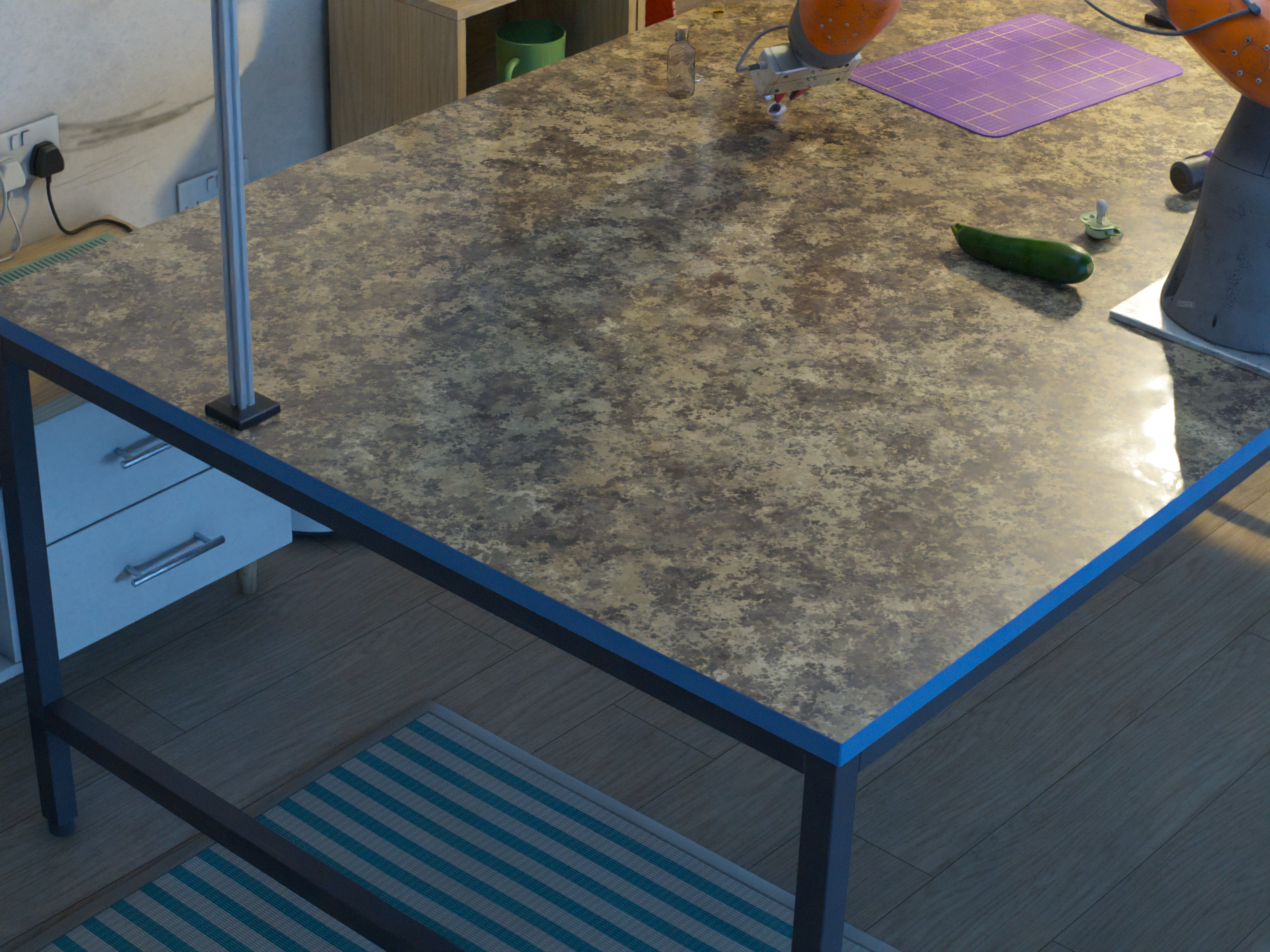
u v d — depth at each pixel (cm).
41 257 383.7
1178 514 277.1
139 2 389.3
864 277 315.8
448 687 378.1
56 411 346.9
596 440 280.2
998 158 348.5
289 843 311.1
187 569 378.1
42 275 312.5
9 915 330.7
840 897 247.0
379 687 377.7
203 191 412.8
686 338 300.9
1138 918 335.3
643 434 281.5
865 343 300.9
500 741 366.3
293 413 284.0
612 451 278.2
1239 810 355.4
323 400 286.6
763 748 242.7
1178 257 307.6
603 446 279.1
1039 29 391.7
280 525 389.9
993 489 273.0
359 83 418.3
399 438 279.7
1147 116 363.6
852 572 258.6
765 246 322.7
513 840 347.1
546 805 353.8
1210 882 341.7
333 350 296.8
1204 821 353.3
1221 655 388.6
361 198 332.8
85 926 328.8
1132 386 293.5
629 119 356.8
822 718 237.2
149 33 393.2
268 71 415.1
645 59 376.5
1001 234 318.3
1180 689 380.8
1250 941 331.1
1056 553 262.3
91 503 358.8
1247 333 298.5
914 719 245.6
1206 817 354.1
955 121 358.6
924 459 278.1
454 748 364.6
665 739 368.3
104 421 355.1
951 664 245.3
